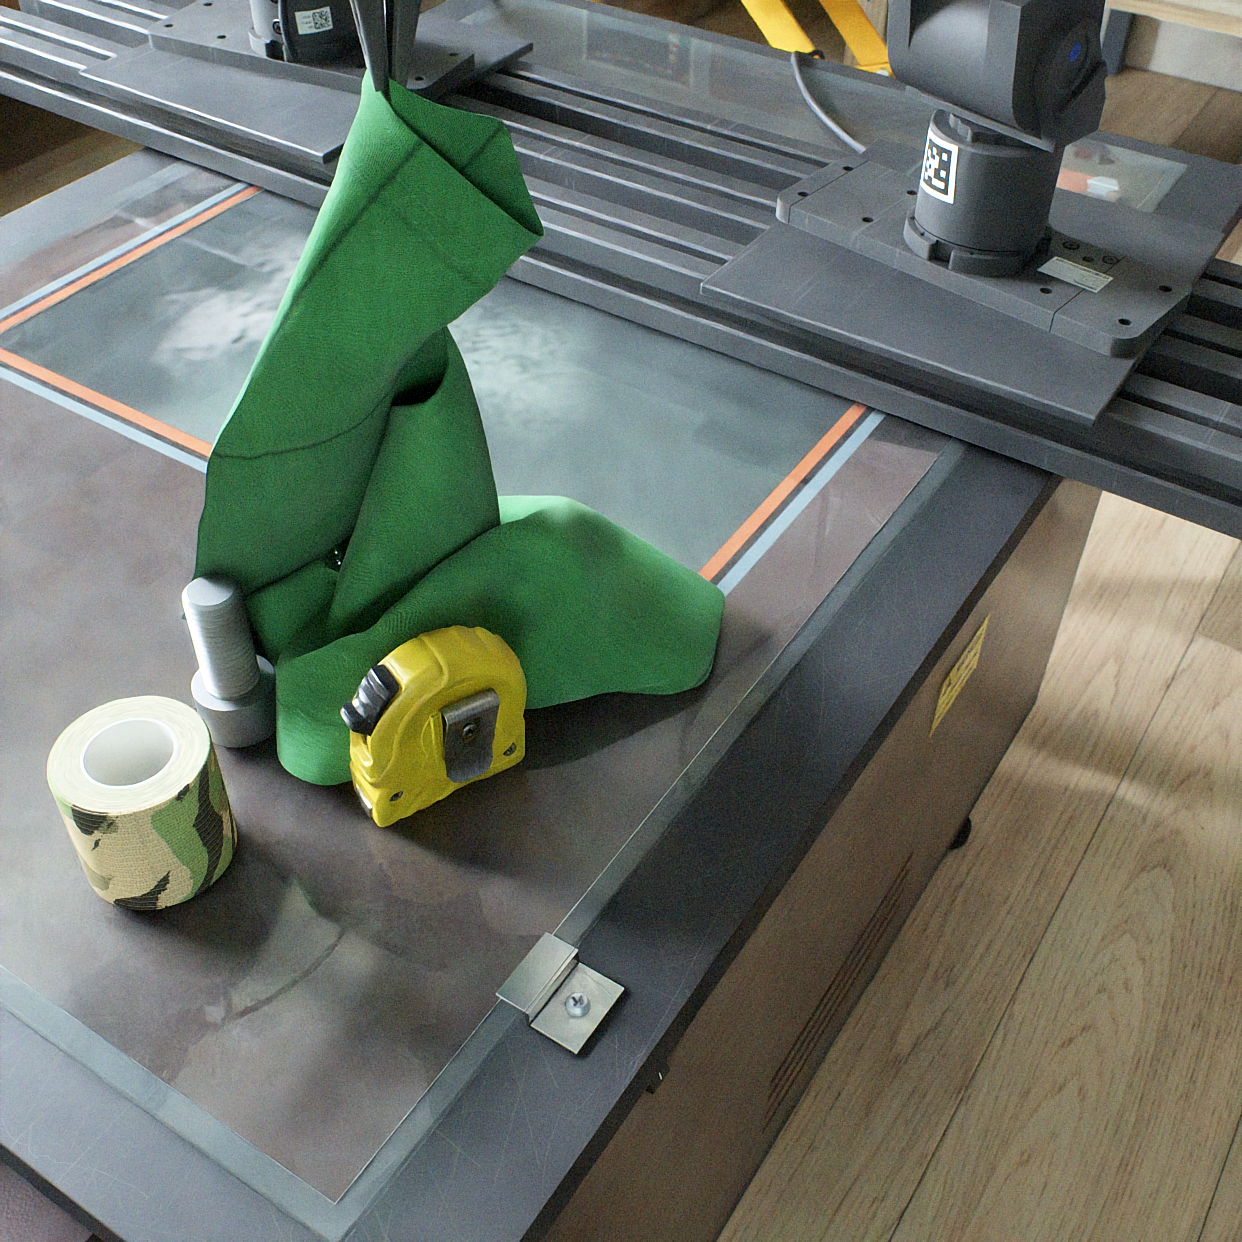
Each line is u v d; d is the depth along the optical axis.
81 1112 0.418
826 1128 1.093
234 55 0.847
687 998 0.449
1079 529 1.021
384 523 0.492
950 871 1.273
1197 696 1.438
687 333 0.716
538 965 0.448
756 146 0.805
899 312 0.656
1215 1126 1.099
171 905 0.465
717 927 0.469
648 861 0.488
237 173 0.840
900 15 0.598
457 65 0.834
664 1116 0.618
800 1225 1.038
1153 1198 1.056
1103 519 1.645
